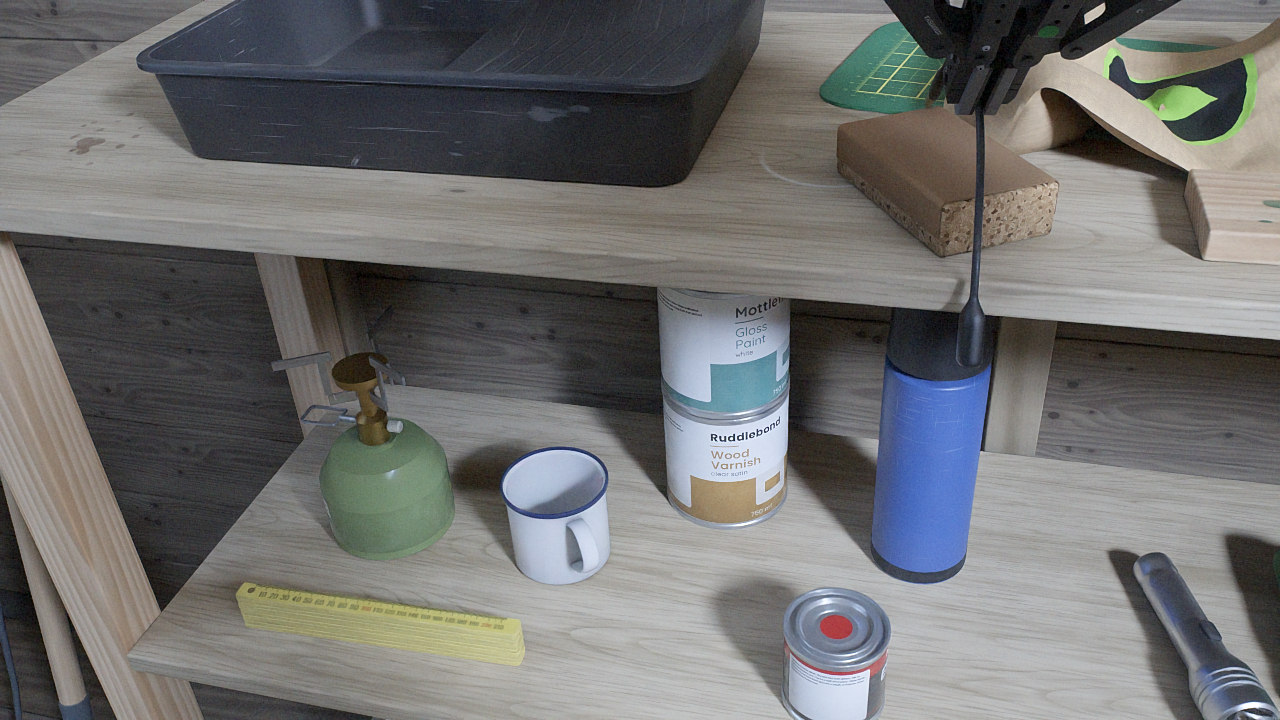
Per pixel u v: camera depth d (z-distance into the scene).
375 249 0.600
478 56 0.731
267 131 0.664
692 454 0.947
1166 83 0.687
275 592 0.898
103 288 1.296
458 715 0.829
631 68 0.644
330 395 0.928
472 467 1.071
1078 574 0.912
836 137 0.667
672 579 0.933
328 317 1.150
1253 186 0.549
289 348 1.146
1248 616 0.866
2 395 0.770
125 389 1.379
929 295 0.530
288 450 1.363
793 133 0.676
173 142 0.720
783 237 0.567
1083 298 0.511
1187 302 0.499
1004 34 0.456
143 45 0.896
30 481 0.814
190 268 1.244
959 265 0.533
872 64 0.758
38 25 1.121
